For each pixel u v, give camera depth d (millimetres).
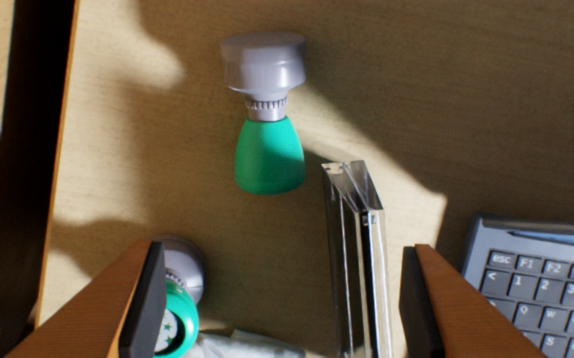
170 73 511
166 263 516
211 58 510
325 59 517
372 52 518
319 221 548
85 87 509
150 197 533
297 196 542
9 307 682
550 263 552
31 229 726
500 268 551
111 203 532
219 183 535
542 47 526
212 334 562
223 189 536
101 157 523
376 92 526
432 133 537
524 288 556
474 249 546
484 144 542
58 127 782
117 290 126
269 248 551
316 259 556
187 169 530
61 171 523
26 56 581
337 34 513
